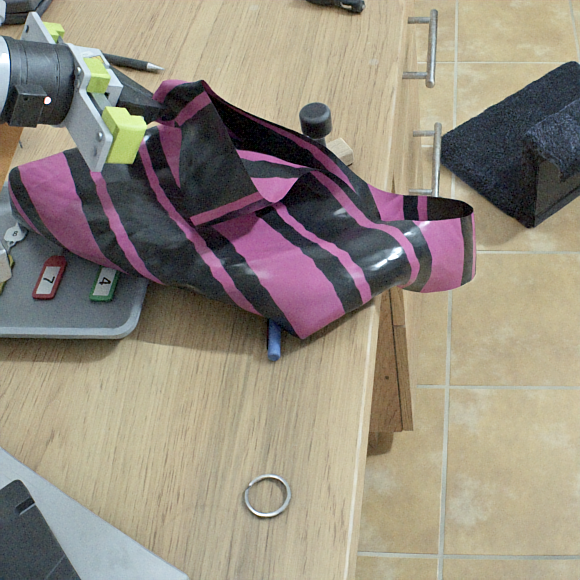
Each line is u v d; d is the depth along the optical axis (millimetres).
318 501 582
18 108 524
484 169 1856
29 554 538
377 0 999
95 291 713
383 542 1353
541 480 1409
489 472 1427
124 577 535
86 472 604
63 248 754
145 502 586
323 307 656
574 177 1790
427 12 2362
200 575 548
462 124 1955
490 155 1878
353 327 681
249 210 665
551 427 1477
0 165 563
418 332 1528
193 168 648
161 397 646
